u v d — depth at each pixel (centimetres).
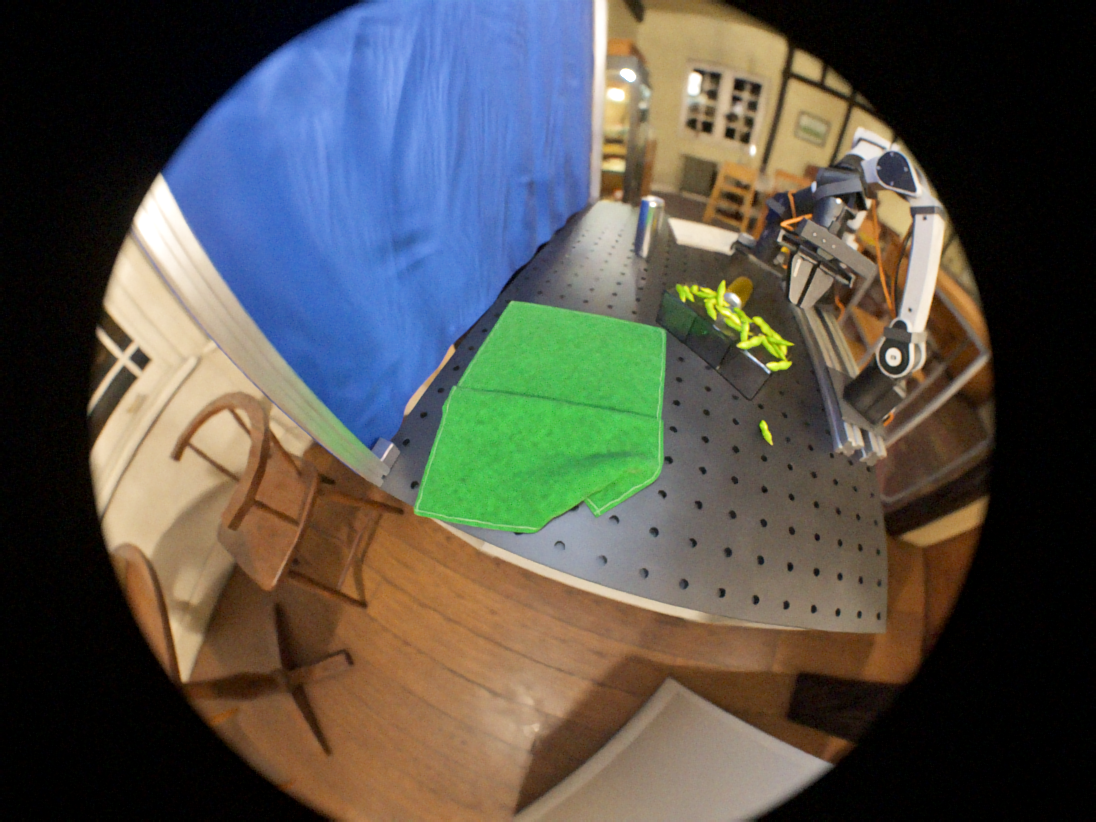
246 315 14.5
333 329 25.9
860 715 27.7
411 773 51.0
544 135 50.5
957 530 51.4
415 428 41.1
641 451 36.3
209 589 73.0
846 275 28.1
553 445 38.1
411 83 19.0
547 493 33.5
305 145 14.4
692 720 44.3
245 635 71.1
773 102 180.0
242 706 51.1
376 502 93.6
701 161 292.2
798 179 164.3
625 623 83.6
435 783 49.7
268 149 11.8
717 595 27.7
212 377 72.0
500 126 37.4
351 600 79.5
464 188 36.1
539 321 52.8
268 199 14.1
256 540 56.9
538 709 68.1
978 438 97.5
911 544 75.8
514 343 49.6
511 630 84.1
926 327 117.3
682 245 74.5
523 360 47.2
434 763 54.6
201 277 10.4
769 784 15.5
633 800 30.3
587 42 44.8
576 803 38.4
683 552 30.1
